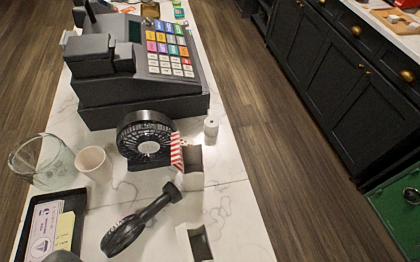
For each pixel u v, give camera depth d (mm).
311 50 1849
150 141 567
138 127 527
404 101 1169
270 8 2574
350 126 1562
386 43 1217
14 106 2067
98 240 564
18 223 1454
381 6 1350
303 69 1995
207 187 653
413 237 1281
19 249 532
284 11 2154
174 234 575
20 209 1507
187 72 717
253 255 548
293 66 2144
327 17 1610
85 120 714
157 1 1359
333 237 1427
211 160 706
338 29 1528
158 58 725
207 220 596
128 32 766
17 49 2600
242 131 1925
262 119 2008
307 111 2071
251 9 2937
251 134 1907
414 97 1119
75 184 653
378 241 1415
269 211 1520
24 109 2046
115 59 604
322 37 1690
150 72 665
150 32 799
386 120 1292
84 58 571
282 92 2220
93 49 576
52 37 2758
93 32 757
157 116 542
